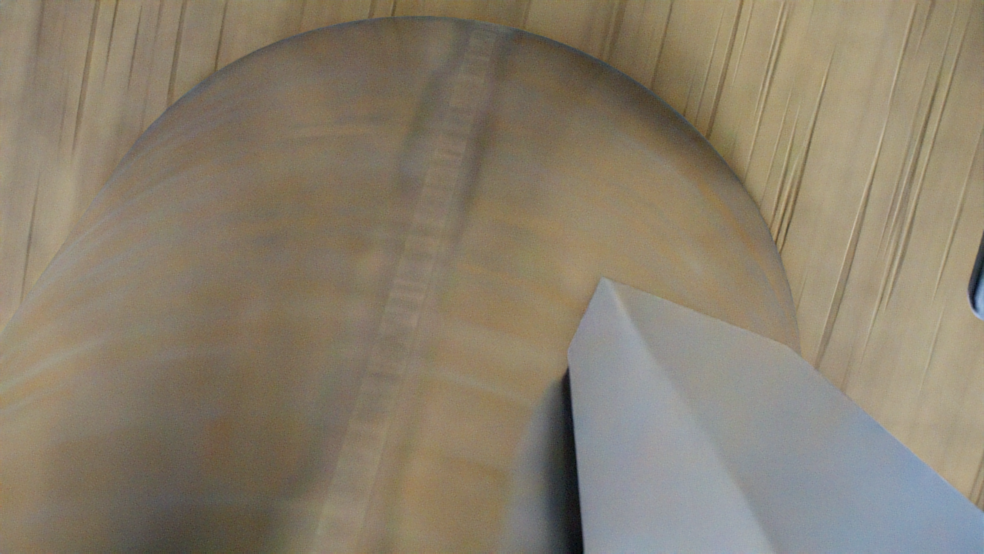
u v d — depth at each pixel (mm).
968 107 140
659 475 73
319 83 128
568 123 126
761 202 143
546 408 92
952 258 143
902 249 143
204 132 126
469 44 134
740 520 62
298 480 81
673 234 120
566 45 139
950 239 143
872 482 73
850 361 146
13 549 79
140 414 87
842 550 61
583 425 87
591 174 120
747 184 143
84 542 78
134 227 113
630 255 113
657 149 131
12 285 149
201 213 110
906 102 140
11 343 107
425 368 92
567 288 105
